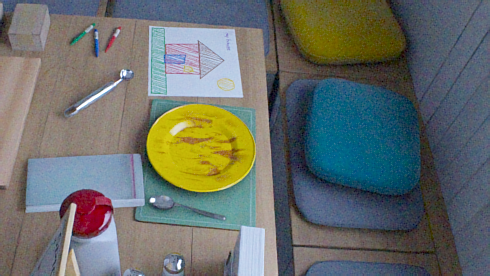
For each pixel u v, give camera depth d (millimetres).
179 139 1040
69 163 989
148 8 1662
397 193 1289
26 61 1123
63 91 1104
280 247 1513
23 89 1079
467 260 1243
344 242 1290
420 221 1338
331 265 1221
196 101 1112
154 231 938
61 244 588
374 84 1598
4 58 1125
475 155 1241
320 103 1381
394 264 1238
